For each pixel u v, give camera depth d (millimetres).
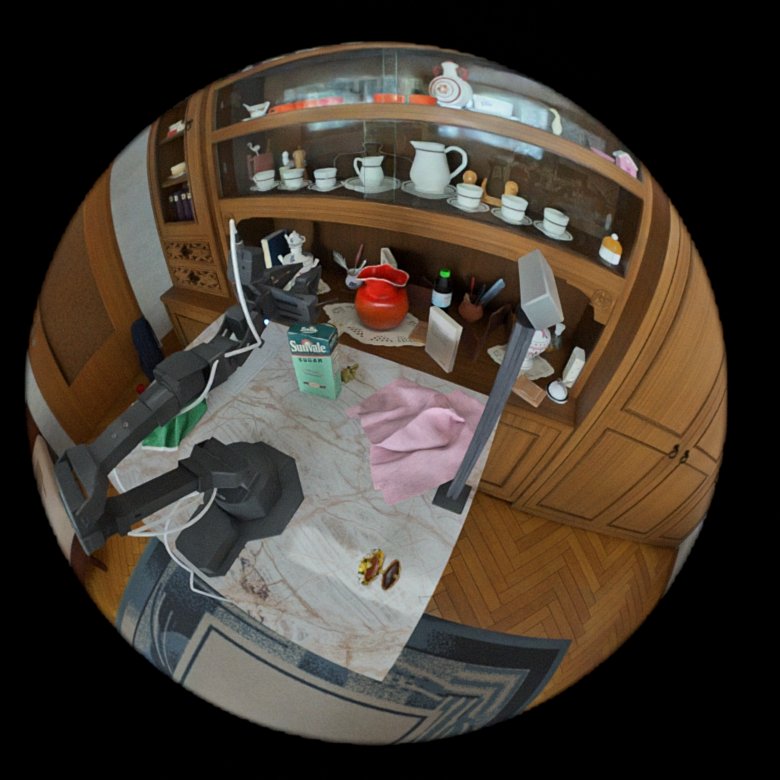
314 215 876
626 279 594
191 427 676
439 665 899
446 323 897
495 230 698
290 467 620
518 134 479
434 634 997
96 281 1257
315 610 453
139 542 1155
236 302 1251
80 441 1417
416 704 764
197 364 363
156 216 1059
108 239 1206
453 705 739
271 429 686
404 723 678
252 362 814
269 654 910
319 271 514
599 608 945
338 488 604
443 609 1073
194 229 1050
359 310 1050
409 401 732
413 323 1145
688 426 590
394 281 1049
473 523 1314
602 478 928
